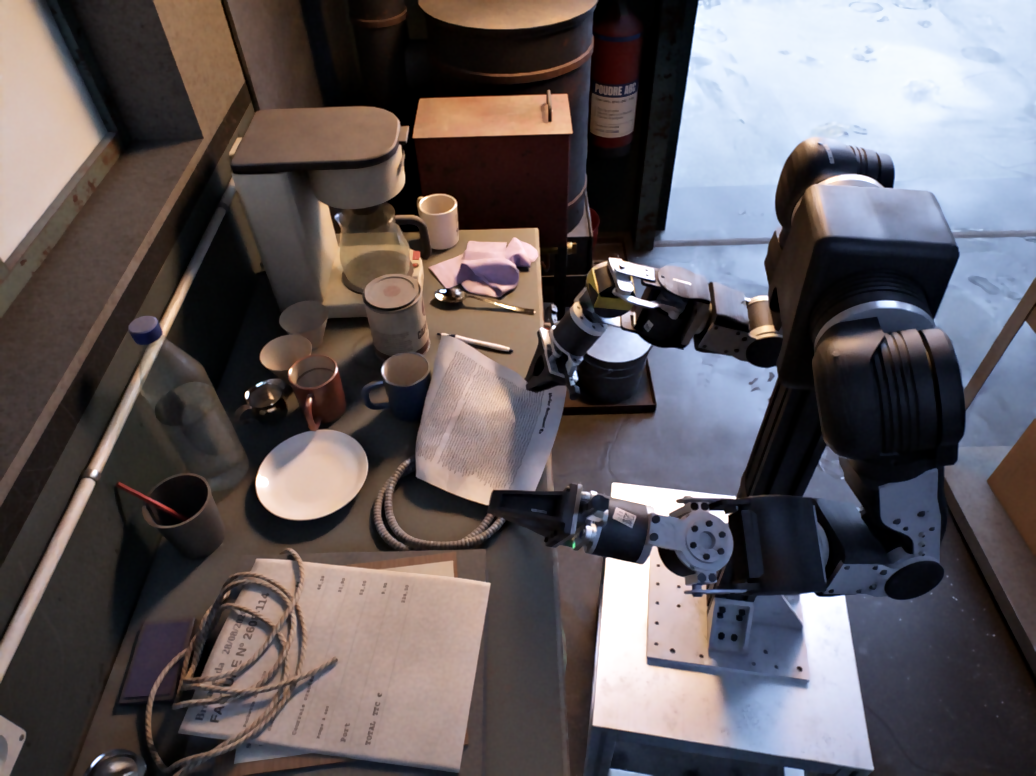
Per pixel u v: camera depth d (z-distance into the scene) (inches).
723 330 35.80
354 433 43.23
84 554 32.21
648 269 35.89
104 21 40.51
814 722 41.85
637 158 99.26
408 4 84.24
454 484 39.48
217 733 29.11
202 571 37.05
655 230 102.20
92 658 32.58
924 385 20.93
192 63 44.38
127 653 34.13
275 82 58.19
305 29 66.94
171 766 28.77
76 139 40.88
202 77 45.74
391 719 29.62
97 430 33.45
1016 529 66.91
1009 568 64.19
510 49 61.28
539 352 40.23
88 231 38.72
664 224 107.26
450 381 41.07
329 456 41.75
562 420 82.51
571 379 37.67
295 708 29.90
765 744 41.09
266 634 31.97
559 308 70.71
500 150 57.83
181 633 34.37
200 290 44.56
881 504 24.45
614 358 78.67
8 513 27.55
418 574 34.16
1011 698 60.23
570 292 83.39
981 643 63.51
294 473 40.96
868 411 21.37
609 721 42.15
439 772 28.35
